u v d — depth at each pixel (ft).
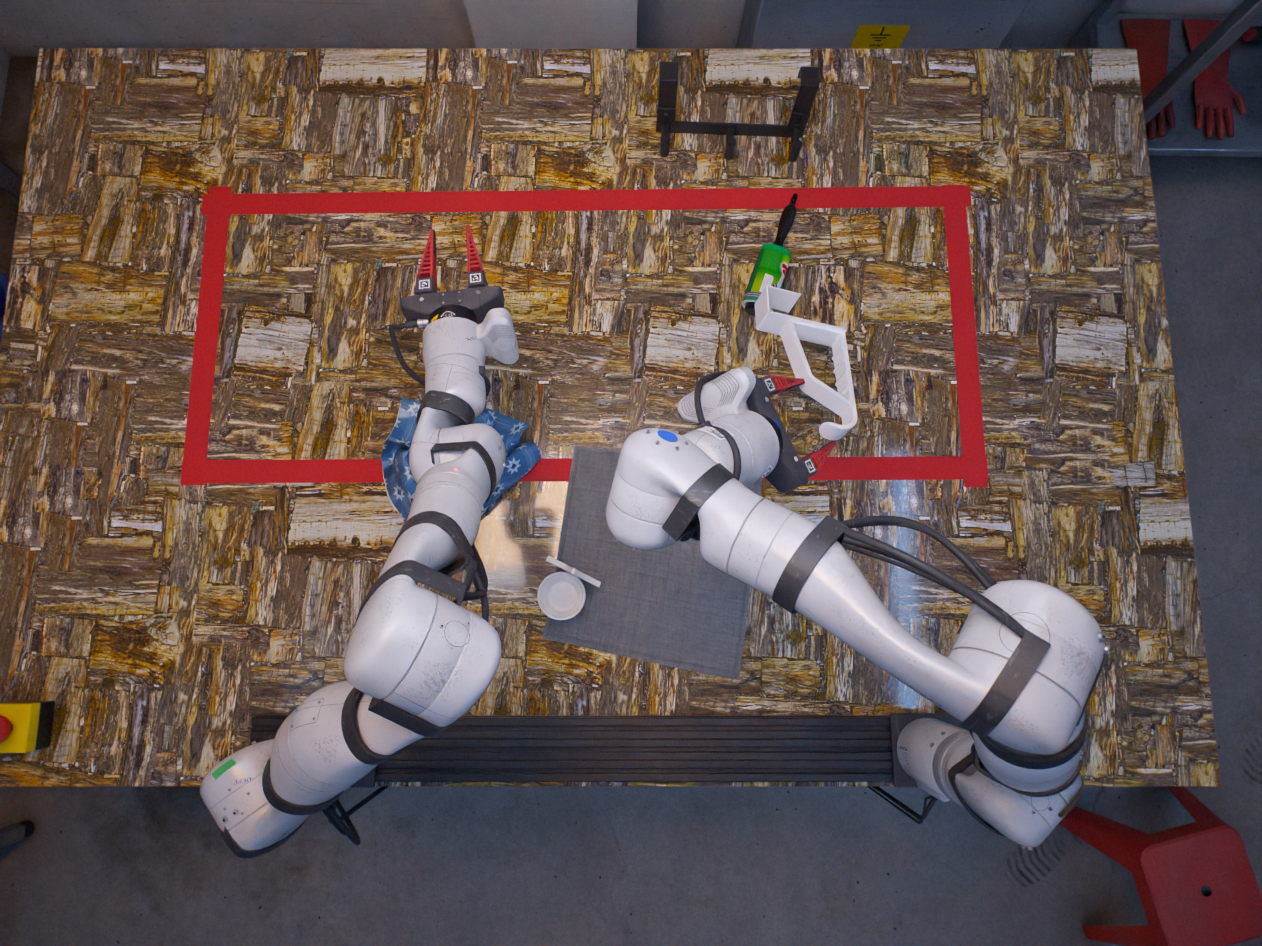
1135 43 6.851
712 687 4.143
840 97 4.688
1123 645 4.179
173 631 4.188
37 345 4.440
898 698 4.135
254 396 4.394
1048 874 6.729
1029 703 1.823
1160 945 5.889
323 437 4.357
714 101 4.683
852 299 4.486
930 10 6.232
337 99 4.684
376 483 4.316
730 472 2.292
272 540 4.266
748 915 6.676
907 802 6.821
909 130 4.654
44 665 4.160
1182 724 4.114
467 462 2.842
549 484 4.315
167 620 4.197
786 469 2.847
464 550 2.528
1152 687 4.144
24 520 4.282
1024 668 1.839
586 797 6.827
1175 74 5.884
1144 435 4.360
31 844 6.764
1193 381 7.424
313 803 2.656
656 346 4.441
